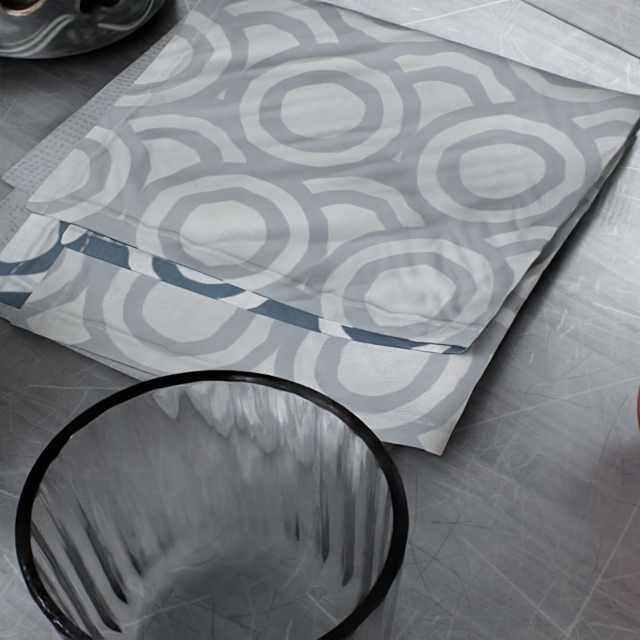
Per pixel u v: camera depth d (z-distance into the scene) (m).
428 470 0.375
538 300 0.402
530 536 0.365
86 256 0.405
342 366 0.382
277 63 0.437
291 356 0.386
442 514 0.368
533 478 0.373
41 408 0.386
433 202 0.409
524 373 0.390
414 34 0.437
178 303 0.396
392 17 0.458
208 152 0.420
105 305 0.397
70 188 0.415
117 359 0.389
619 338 0.395
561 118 0.422
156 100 0.431
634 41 0.444
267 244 0.402
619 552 0.362
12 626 0.354
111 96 0.439
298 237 0.404
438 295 0.385
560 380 0.388
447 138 0.422
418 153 0.419
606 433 0.380
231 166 0.417
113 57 0.450
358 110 0.427
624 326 0.397
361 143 0.421
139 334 0.392
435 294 0.386
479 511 0.368
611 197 0.420
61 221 0.412
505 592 0.357
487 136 0.421
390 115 0.426
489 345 0.374
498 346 0.394
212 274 0.397
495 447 0.378
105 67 0.448
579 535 0.365
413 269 0.394
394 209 0.408
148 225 0.406
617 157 0.415
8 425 0.383
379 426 0.370
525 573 0.360
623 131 0.415
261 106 0.429
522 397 0.386
